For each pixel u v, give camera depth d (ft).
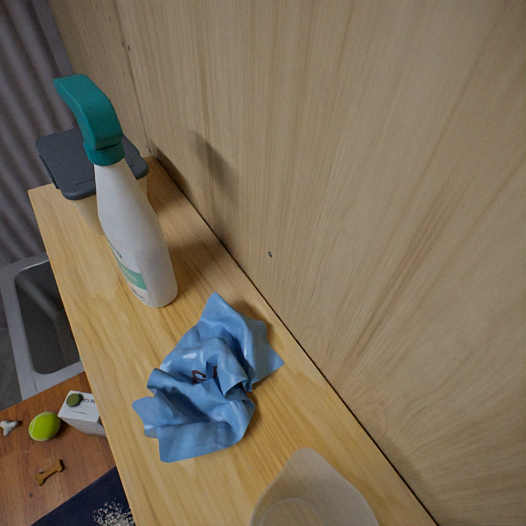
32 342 3.506
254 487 1.079
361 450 1.162
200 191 1.751
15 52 3.888
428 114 0.552
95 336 1.391
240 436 1.131
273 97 0.895
